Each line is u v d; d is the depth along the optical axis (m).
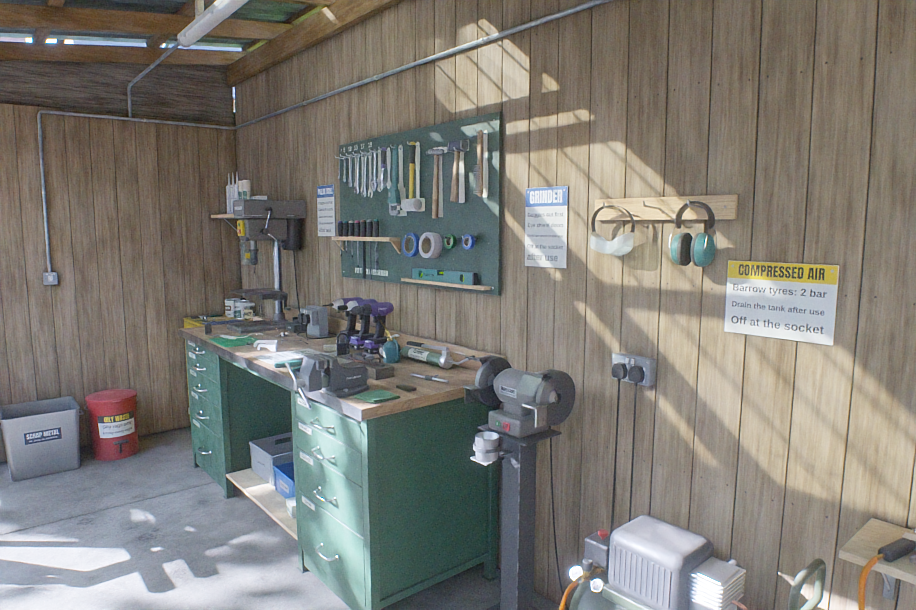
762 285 1.703
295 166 3.904
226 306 4.567
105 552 2.823
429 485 2.380
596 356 2.182
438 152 2.694
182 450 4.167
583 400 2.251
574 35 2.136
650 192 1.961
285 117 3.959
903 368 1.456
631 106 1.987
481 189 2.493
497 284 2.516
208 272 4.618
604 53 2.048
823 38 1.531
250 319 4.211
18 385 3.891
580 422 2.264
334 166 3.514
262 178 4.320
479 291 2.605
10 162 3.747
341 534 2.364
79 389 4.126
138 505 3.321
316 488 2.501
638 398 2.061
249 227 3.608
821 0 1.525
